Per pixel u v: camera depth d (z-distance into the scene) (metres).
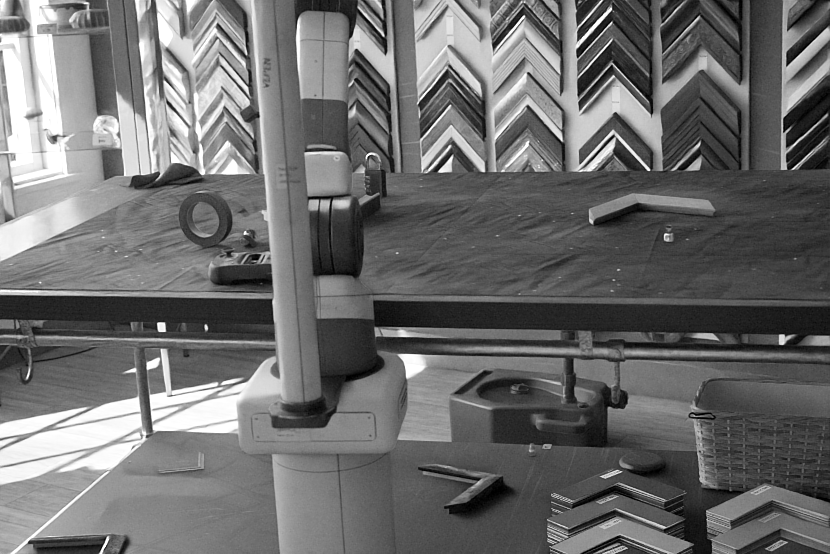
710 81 3.892
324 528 2.032
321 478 2.013
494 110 4.258
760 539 2.582
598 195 2.828
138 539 2.817
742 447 2.860
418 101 4.384
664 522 2.662
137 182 3.155
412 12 4.363
